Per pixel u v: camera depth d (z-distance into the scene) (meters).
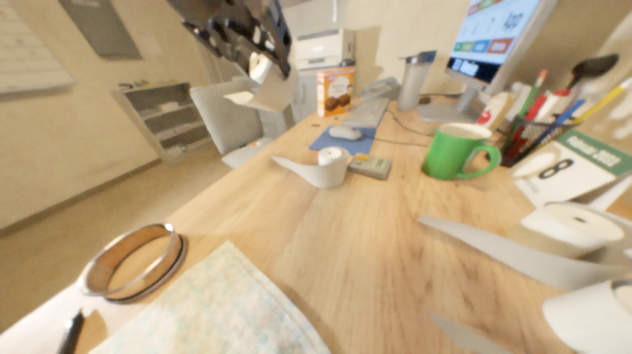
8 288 1.009
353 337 0.161
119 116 1.804
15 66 1.248
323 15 1.385
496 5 0.428
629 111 0.275
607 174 0.206
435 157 0.317
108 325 0.189
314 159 0.453
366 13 1.265
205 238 0.274
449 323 0.151
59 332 0.188
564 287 0.170
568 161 0.247
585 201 0.243
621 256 0.167
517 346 0.146
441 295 0.181
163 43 1.991
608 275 0.146
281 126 1.708
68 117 1.517
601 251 0.181
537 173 0.279
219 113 1.067
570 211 0.183
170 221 0.314
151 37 1.884
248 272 0.218
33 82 1.324
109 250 0.239
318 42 1.182
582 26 0.386
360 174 0.376
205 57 2.234
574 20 0.408
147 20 1.826
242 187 0.380
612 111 0.296
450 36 1.151
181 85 2.216
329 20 1.387
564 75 0.398
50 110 1.428
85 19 1.430
